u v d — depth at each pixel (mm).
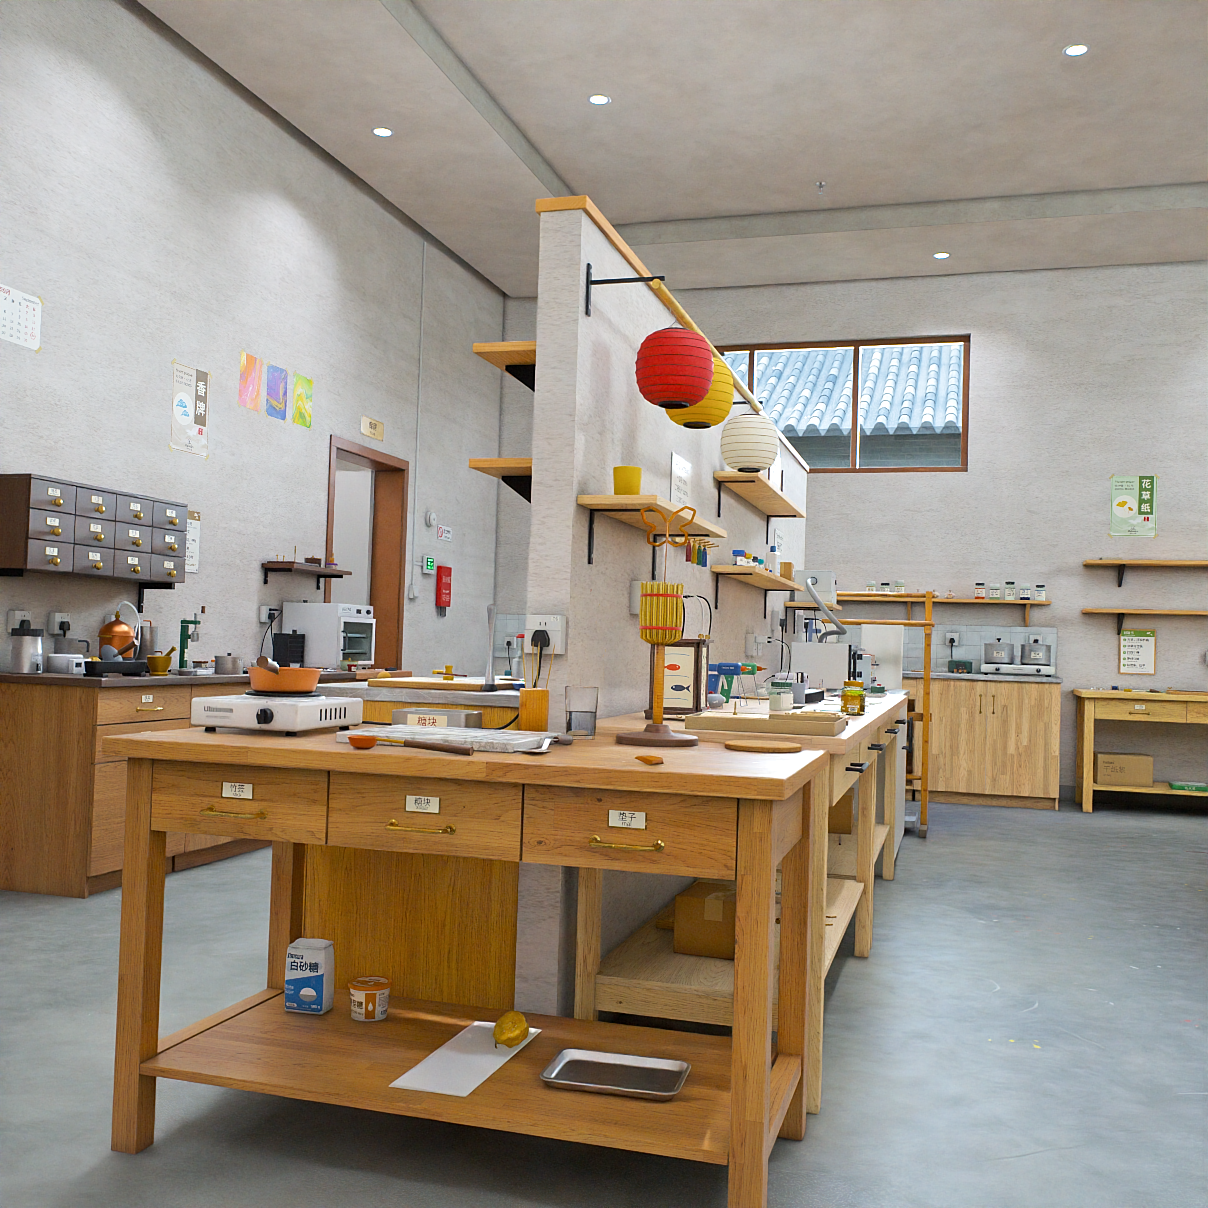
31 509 4558
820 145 6857
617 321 3046
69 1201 2069
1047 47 5679
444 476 8686
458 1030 2514
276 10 5271
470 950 2804
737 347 9227
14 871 4483
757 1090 1934
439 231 8056
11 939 3790
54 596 4993
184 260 5769
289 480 6704
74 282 5066
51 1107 2472
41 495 4606
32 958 3580
